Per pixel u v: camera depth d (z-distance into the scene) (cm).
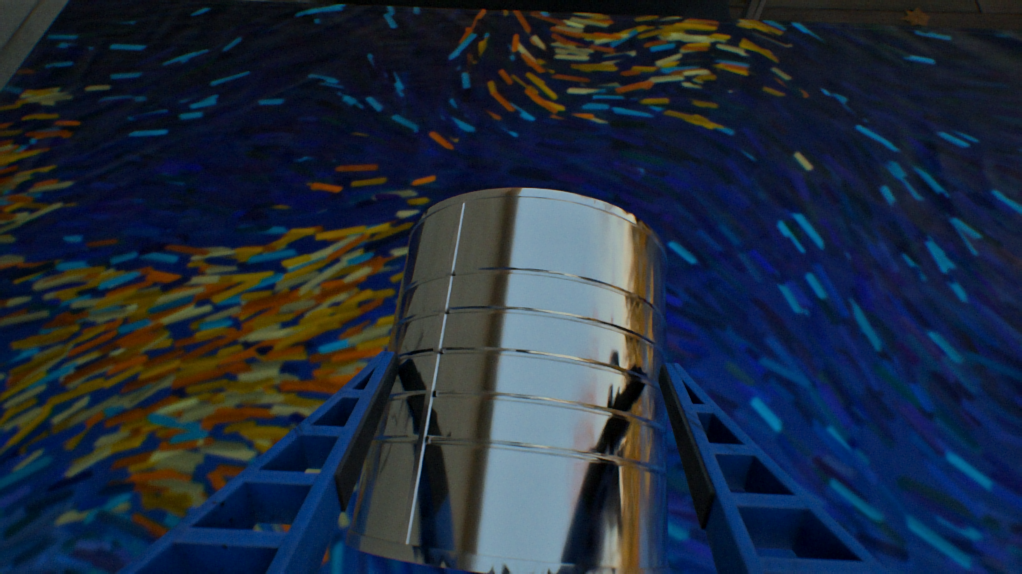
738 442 12.5
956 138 53.4
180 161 57.0
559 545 12.7
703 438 12.5
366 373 14.7
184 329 48.1
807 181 52.0
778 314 46.0
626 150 54.7
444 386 14.5
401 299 17.9
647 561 14.0
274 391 45.1
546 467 13.3
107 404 45.3
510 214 16.2
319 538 10.6
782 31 61.3
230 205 54.0
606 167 53.9
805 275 47.5
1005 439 40.6
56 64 64.8
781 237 49.3
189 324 48.3
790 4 176.8
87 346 47.8
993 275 46.6
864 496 39.3
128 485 42.2
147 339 47.8
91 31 67.3
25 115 61.2
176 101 61.0
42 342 48.2
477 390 14.1
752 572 9.2
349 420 12.8
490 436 13.6
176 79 62.6
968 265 47.2
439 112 58.3
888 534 38.1
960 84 56.5
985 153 52.4
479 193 16.8
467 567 12.4
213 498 10.5
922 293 46.2
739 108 56.5
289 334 47.3
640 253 17.1
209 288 49.8
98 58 65.0
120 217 54.0
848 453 40.7
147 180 56.0
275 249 51.4
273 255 51.1
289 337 47.2
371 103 59.4
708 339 45.3
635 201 51.9
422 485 13.6
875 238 48.8
